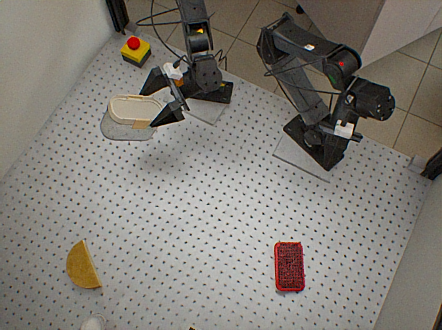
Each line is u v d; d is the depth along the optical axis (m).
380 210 1.354
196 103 1.465
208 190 1.374
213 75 1.103
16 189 1.372
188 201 1.361
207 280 1.278
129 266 1.291
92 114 1.465
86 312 1.245
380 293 1.267
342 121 1.012
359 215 1.348
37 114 1.397
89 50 1.494
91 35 1.466
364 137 1.441
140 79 1.514
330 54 1.029
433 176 1.365
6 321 1.236
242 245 1.314
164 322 1.237
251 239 1.321
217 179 1.387
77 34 1.396
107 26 1.525
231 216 1.354
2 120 1.266
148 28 2.649
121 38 1.573
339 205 1.359
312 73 2.545
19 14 1.144
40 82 1.340
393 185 1.383
